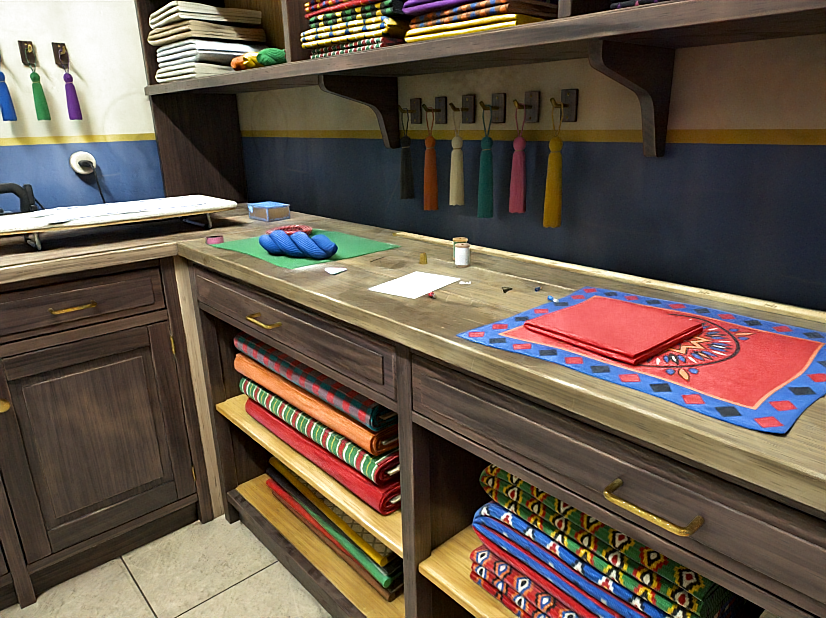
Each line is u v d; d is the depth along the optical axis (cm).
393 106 147.0
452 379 83.9
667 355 73.1
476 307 93.4
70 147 181.8
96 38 180.1
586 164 112.9
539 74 116.2
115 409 151.6
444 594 112.4
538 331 80.8
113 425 152.1
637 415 60.3
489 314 90.0
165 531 171.5
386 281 109.6
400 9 105.3
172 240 152.9
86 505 152.0
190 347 161.4
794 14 63.8
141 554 164.6
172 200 174.6
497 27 87.1
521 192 119.7
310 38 120.1
